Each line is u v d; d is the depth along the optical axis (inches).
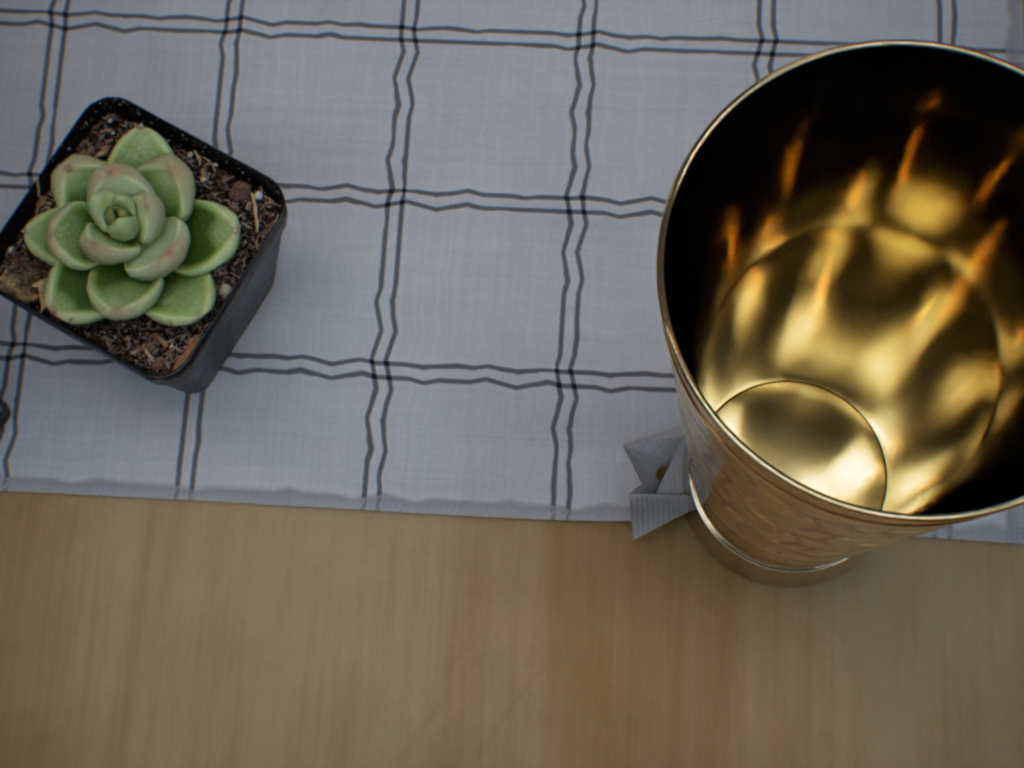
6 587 17.74
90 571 17.77
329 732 17.31
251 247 16.82
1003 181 13.26
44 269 16.73
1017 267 13.80
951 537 17.70
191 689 17.44
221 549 17.81
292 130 18.99
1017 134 12.73
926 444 16.34
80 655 17.55
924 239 14.54
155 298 16.25
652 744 17.23
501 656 17.48
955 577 17.62
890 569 17.65
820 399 17.82
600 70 19.12
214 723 17.35
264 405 18.17
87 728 17.36
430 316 18.40
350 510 17.90
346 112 19.03
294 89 19.11
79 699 17.44
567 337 18.32
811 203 14.30
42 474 18.02
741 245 14.43
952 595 17.58
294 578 17.72
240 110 19.06
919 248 14.70
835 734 17.23
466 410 18.13
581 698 17.36
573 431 18.05
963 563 17.66
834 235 14.87
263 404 18.18
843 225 14.71
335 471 17.98
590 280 18.48
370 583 17.70
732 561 17.44
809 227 14.70
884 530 12.26
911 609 17.55
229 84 19.14
